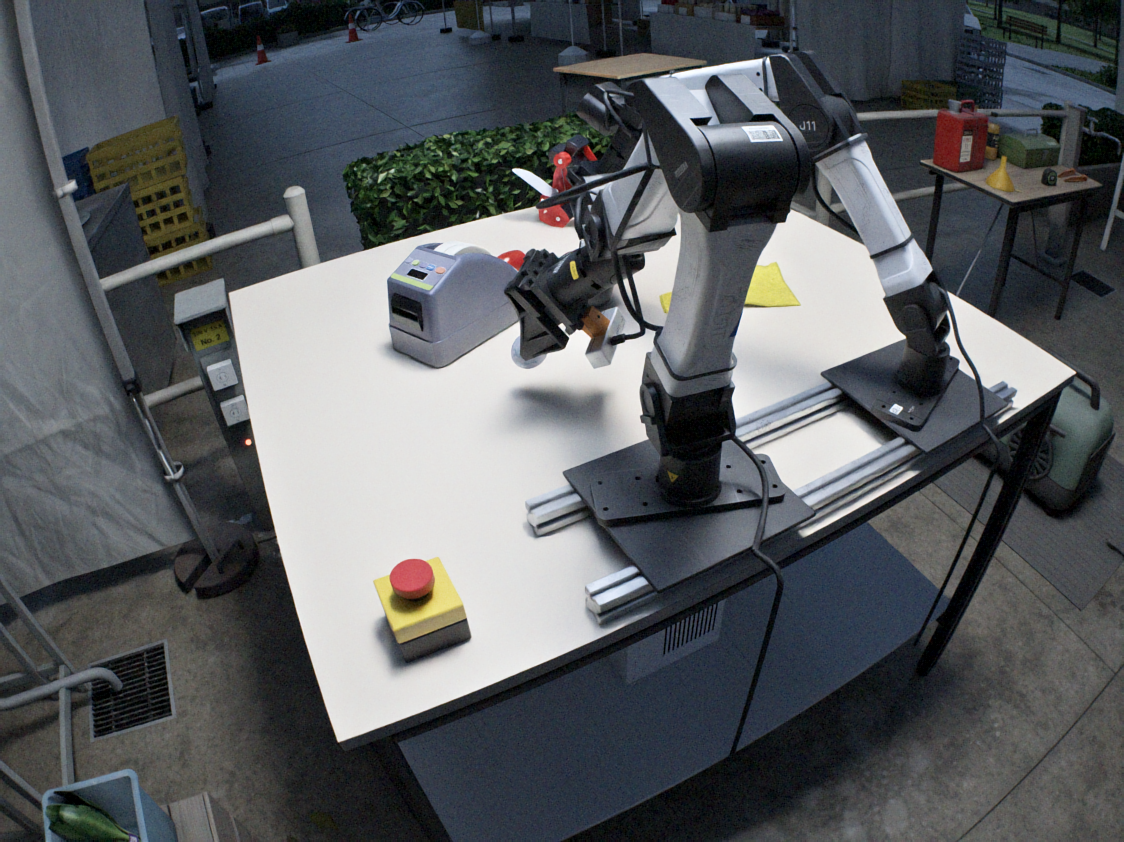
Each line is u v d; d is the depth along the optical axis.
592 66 2.753
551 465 0.855
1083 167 3.407
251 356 1.127
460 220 2.118
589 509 0.776
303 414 0.980
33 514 1.580
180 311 1.545
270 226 1.825
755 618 1.385
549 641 0.655
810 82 0.724
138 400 1.538
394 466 0.875
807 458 0.828
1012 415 0.860
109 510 1.688
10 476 1.495
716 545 0.686
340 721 0.594
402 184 1.996
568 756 1.181
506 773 1.161
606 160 1.000
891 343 1.018
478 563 0.740
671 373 0.627
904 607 1.353
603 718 1.239
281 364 1.096
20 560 1.625
